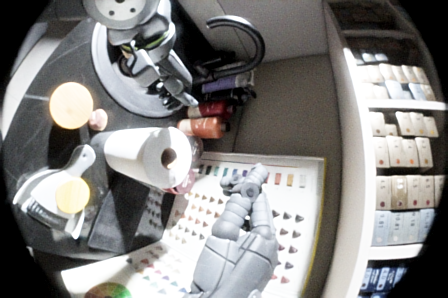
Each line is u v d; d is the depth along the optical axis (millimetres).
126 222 413
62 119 223
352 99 273
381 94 228
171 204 601
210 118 551
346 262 184
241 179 136
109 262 353
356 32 288
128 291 266
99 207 367
